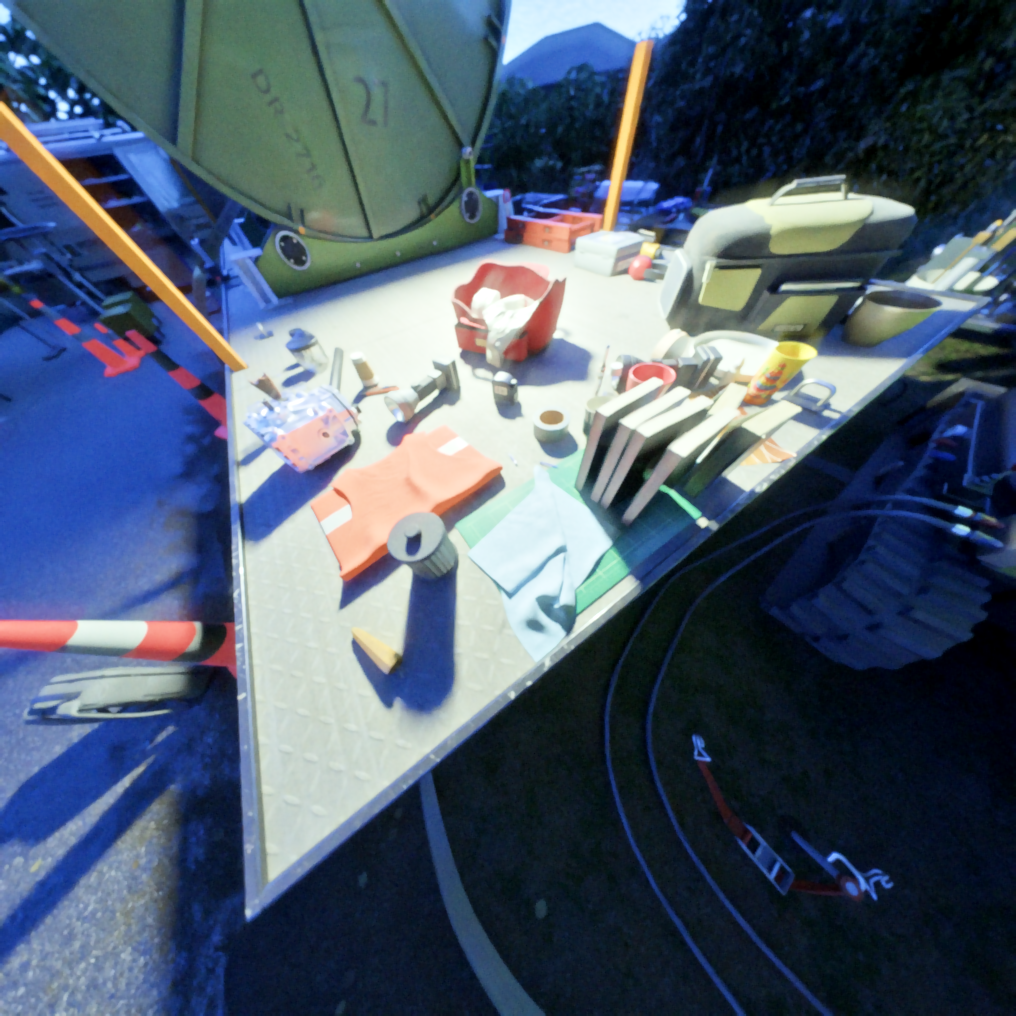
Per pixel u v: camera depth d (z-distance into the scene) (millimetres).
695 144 3361
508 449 673
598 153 5841
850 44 2492
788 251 692
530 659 406
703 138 3262
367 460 701
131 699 1050
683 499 536
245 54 1108
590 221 1540
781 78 2873
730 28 2691
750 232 686
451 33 1342
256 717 396
